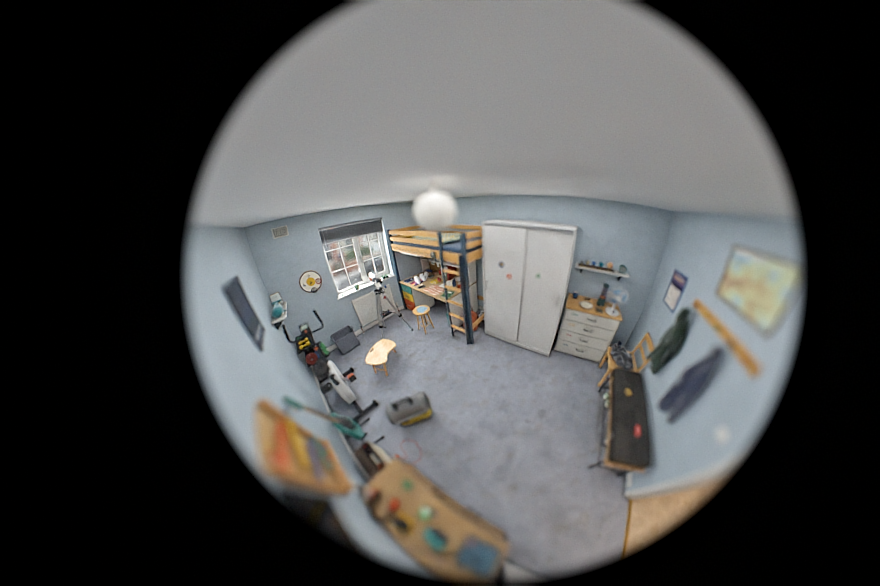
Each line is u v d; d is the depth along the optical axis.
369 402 1.521
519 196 2.387
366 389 1.679
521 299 2.321
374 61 0.095
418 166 0.658
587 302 2.205
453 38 0.088
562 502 0.693
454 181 1.164
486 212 2.763
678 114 0.133
